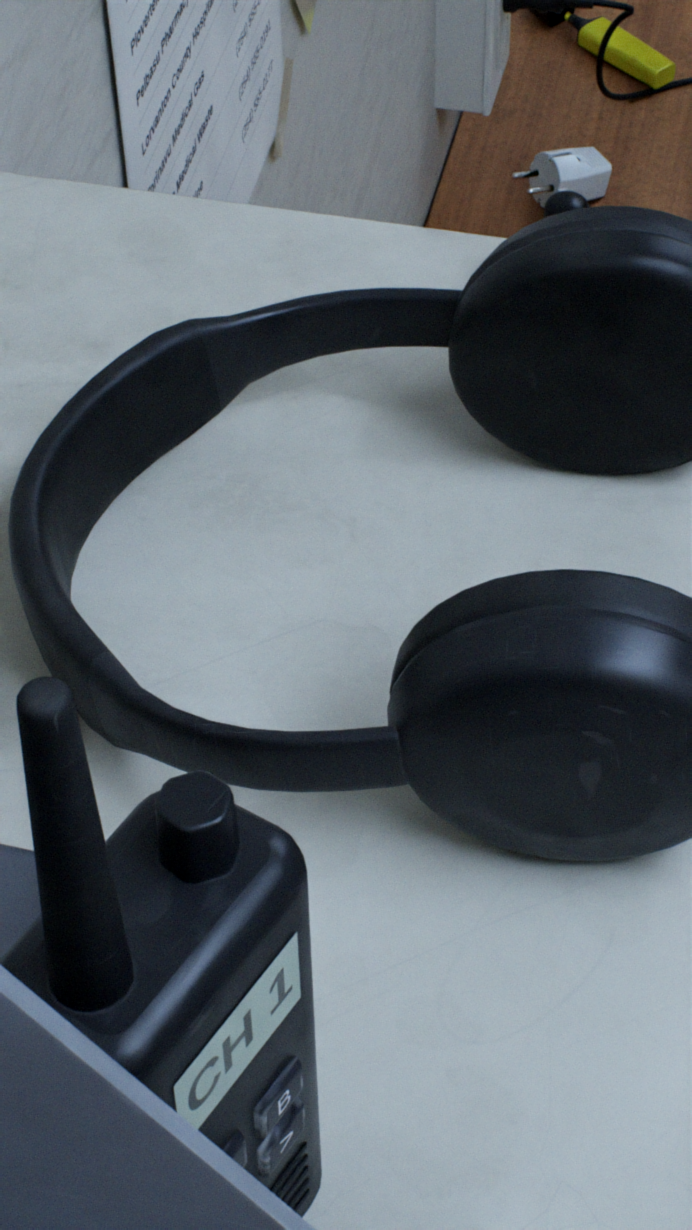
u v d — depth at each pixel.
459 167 1.599
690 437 0.602
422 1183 0.483
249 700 0.572
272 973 0.402
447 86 1.524
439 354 0.656
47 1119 0.248
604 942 0.522
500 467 0.625
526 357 0.590
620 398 0.596
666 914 0.527
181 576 0.600
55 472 0.582
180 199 0.705
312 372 0.652
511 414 0.605
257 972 0.396
